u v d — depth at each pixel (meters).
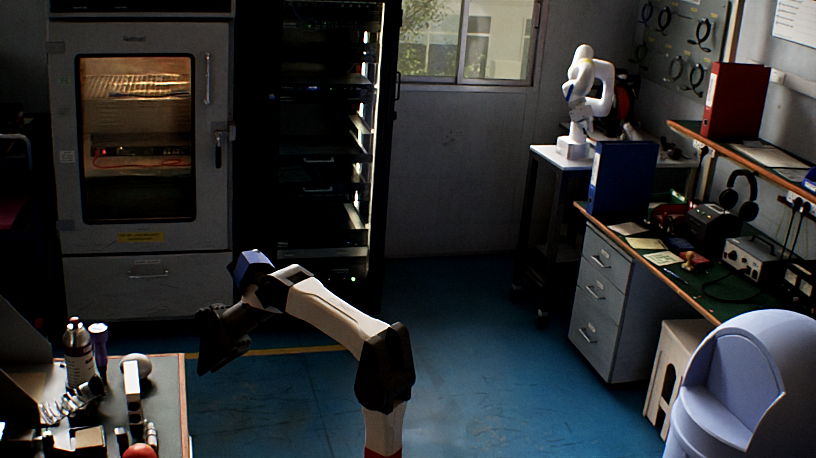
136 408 1.716
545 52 4.426
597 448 3.096
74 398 1.761
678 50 4.100
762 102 3.401
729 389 1.930
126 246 3.372
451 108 4.393
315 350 3.619
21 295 3.391
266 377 3.379
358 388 1.349
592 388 3.503
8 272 3.582
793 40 3.139
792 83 3.289
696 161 3.992
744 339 1.876
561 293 3.950
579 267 4.000
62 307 3.741
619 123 3.999
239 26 3.926
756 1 3.508
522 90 4.475
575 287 3.968
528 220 4.082
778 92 3.404
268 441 2.975
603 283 3.478
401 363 1.367
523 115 4.527
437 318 3.998
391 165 4.416
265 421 3.090
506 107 4.481
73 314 3.409
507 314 4.096
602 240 3.479
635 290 3.313
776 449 1.737
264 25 3.181
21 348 1.887
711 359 2.004
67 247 3.298
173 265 3.462
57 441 1.631
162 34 3.107
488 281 4.438
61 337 3.490
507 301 4.231
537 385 3.497
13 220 3.279
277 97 3.302
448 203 4.594
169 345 3.534
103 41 3.049
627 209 3.528
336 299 1.402
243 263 1.467
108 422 1.744
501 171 4.614
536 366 3.645
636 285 3.305
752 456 1.766
